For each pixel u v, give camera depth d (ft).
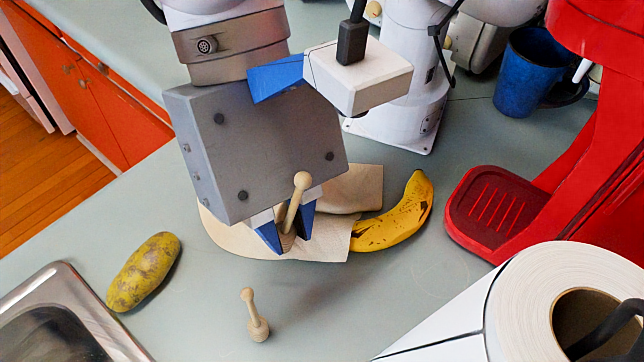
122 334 1.503
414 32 1.644
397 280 1.648
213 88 0.883
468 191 1.805
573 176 1.186
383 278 1.652
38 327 1.649
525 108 2.080
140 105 3.163
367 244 1.633
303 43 2.495
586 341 0.595
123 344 1.483
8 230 4.888
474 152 2.026
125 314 1.559
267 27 0.884
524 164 1.986
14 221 4.959
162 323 1.542
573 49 0.975
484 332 0.641
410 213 1.677
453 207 1.739
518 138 2.080
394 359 1.026
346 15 2.664
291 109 0.983
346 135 2.080
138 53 2.432
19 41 4.546
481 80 2.324
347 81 0.589
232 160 0.935
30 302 1.570
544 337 0.595
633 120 0.988
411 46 1.694
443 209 1.838
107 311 1.551
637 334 0.618
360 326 1.543
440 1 1.524
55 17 2.662
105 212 1.812
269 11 0.883
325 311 1.574
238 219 0.973
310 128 1.021
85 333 1.742
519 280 0.649
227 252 1.710
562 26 0.974
